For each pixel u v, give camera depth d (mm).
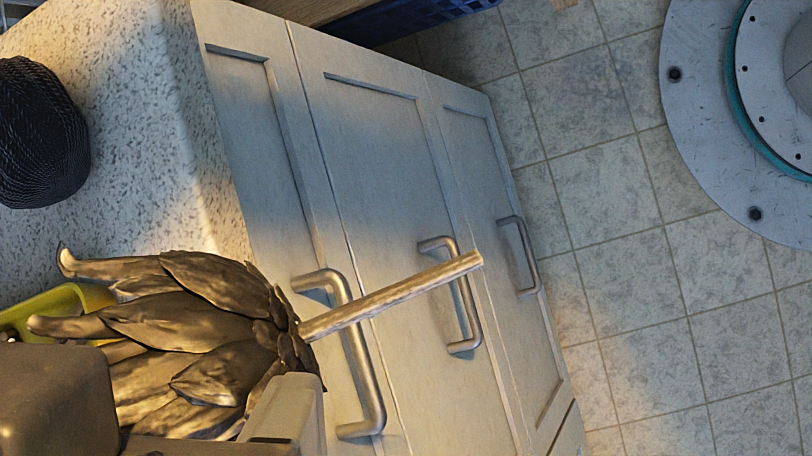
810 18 708
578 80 1146
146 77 337
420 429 544
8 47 374
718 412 1104
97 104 349
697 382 1114
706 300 1101
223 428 190
